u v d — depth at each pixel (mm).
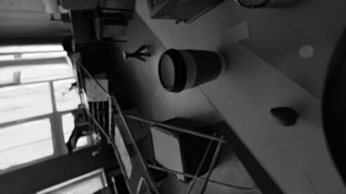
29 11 4702
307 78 200
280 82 227
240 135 298
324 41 182
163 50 1970
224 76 305
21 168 2814
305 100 207
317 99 196
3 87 3912
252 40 249
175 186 2324
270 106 244
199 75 257
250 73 261
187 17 321
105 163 3170
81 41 2554
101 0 2151
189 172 1417
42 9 4805
